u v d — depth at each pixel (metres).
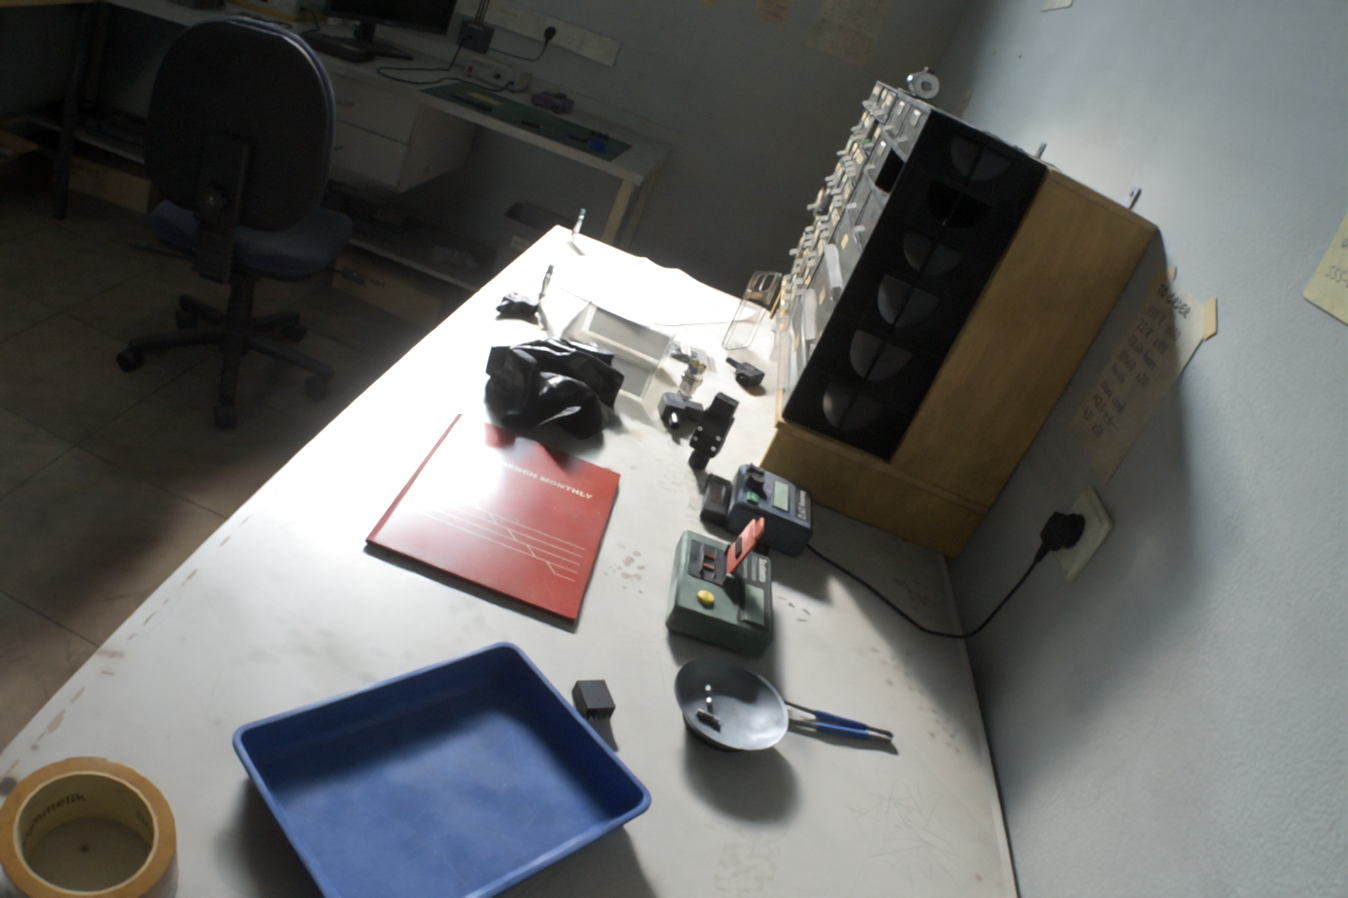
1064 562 0.854
